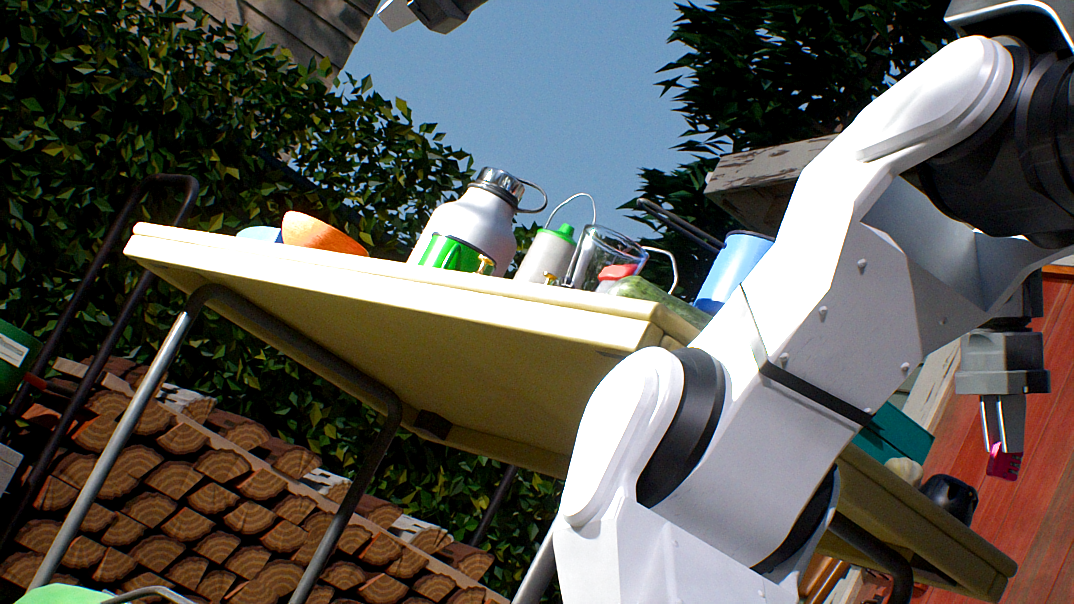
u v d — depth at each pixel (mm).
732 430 1453
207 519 4415
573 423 2485
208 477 4468
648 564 1427
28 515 4246
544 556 1828
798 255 1484
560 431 2590
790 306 1459
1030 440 4747
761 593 1465
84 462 4238
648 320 1795
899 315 1451
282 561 4528
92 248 4851
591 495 1446
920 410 5049
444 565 4781
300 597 2885
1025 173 1332
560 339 1887
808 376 1456
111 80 4720
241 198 4982
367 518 4676
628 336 1802
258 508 4483
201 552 4412
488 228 2600
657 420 1450
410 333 2438
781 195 6034
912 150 1380
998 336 1981
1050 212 1355
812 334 1442
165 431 4355
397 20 1626
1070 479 4590
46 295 4756
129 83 4742
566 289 1909
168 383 4927
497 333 2177
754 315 1495
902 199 1479
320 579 4701
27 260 4761
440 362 2532
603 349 1836
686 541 1444
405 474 5275
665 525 1442
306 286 2304
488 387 2536
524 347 2178
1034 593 4494
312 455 4550
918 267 1437
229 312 2839
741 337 1493
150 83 4786
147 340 4889
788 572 1517
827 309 1435
